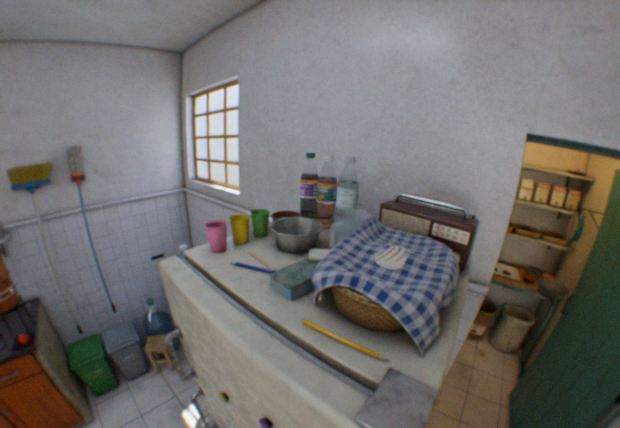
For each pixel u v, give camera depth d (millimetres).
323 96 950
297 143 1097
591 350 704
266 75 1125
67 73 1071
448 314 386
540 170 1689
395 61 728
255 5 1055
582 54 362
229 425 602
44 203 1154
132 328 1639
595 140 401
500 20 478
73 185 1300
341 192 705
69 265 1343
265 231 713
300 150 1095
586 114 402
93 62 1181
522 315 1913
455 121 660
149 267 1894
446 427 1273
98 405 1217
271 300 431
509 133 563
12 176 920
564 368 868
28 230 1080
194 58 1556
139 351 1562
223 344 370
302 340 344
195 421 1320
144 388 1486
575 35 356
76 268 1389
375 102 817
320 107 972
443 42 609
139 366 1575
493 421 1225
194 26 1234
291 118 1086
